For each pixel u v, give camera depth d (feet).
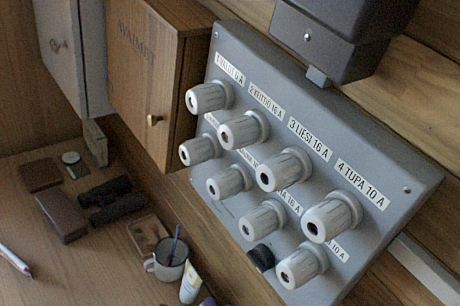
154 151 2.432
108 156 3.970
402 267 1.488
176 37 1.790
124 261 3.126
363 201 1.353
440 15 1.106
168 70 1.952
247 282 2.552
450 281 1.299
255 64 1.595
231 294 2.808
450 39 1.104
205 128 2.086
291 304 1.928
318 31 1.226
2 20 2.998
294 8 1.189
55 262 2.990
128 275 3.043
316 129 1.429
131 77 2.368
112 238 3.260
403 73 1.248
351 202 1.352
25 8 3.048
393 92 1.296
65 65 2.812
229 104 1.788
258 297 2.493
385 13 1.023
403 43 1.218
